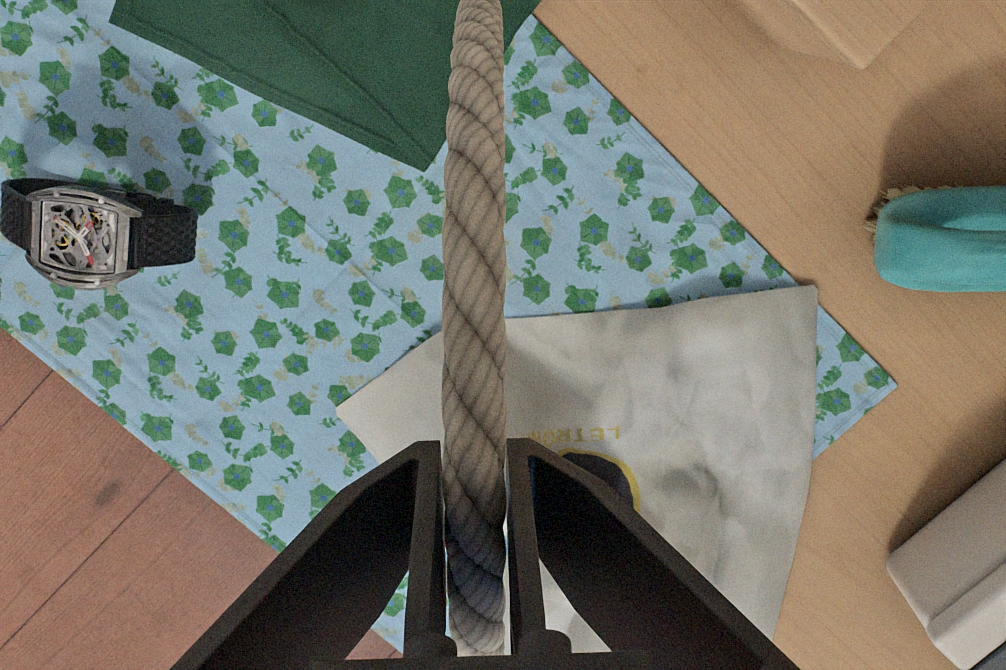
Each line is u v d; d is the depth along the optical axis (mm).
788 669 106
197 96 527
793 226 548
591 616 136
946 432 581
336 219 545
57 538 1424
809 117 532
